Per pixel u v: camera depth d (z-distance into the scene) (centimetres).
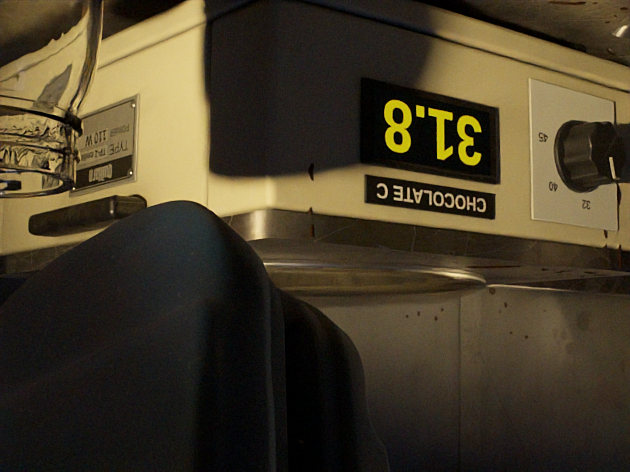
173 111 53.6
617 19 60.0
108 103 58.9
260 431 9.7
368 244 50.4
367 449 11.5
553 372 132.2
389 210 51.4
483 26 56.6
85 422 10.0
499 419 125.5
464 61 55.4
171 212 11.6
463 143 54.5
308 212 48.4
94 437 9.8
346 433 11.3
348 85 50.4
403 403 116.2
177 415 9.3
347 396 11.6
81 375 10.6
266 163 47.4
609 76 63.4
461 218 54.4
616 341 140.8
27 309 12.2
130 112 56.7
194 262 10.9
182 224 11.4
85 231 58.9
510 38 57.9
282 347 11.0
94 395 10.2
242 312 10.5
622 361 141.3
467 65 55.6
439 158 53.4
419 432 117.4
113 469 9.4
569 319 134.9
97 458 9.6
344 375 11.8
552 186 58.8
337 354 12.0
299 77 48.6
